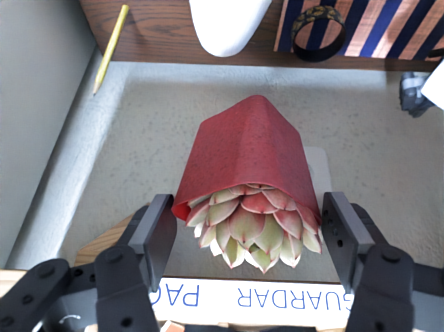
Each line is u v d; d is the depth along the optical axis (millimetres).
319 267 308
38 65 325
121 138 388
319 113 416
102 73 299
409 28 373
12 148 291
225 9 246
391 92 439
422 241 323
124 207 339
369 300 66
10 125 287
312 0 347
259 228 105
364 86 444
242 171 107
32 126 319
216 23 266
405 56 409
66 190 349
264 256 128
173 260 309
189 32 390
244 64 432
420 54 405
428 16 358
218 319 146
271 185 103
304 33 384
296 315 136
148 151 378
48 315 85
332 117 412
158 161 371
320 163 359
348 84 446
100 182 355
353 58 416
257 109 127
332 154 380
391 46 396
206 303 137
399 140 393
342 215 107
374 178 363
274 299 139
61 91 370
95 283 88
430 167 372
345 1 346
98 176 359
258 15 264
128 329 62
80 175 359
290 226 105
